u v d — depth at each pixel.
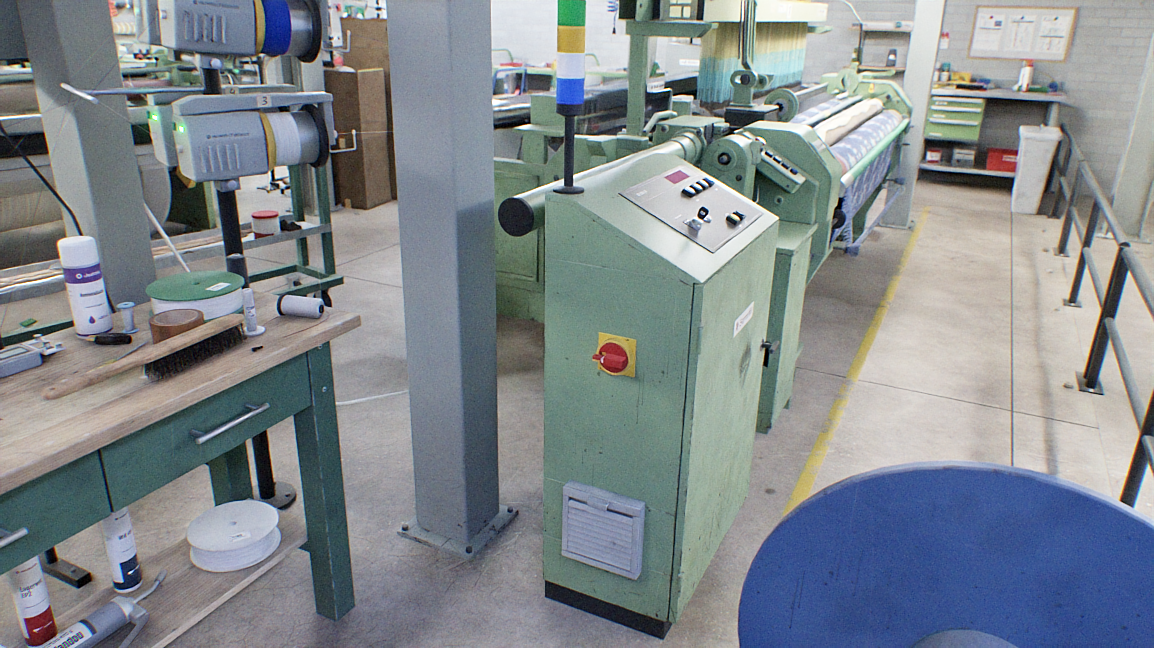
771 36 4.314
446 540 2.332
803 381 3.441
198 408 1.532
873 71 7.776
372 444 2.860
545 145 3.597
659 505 1.874
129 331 1.683
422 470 2.300
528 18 9.185
